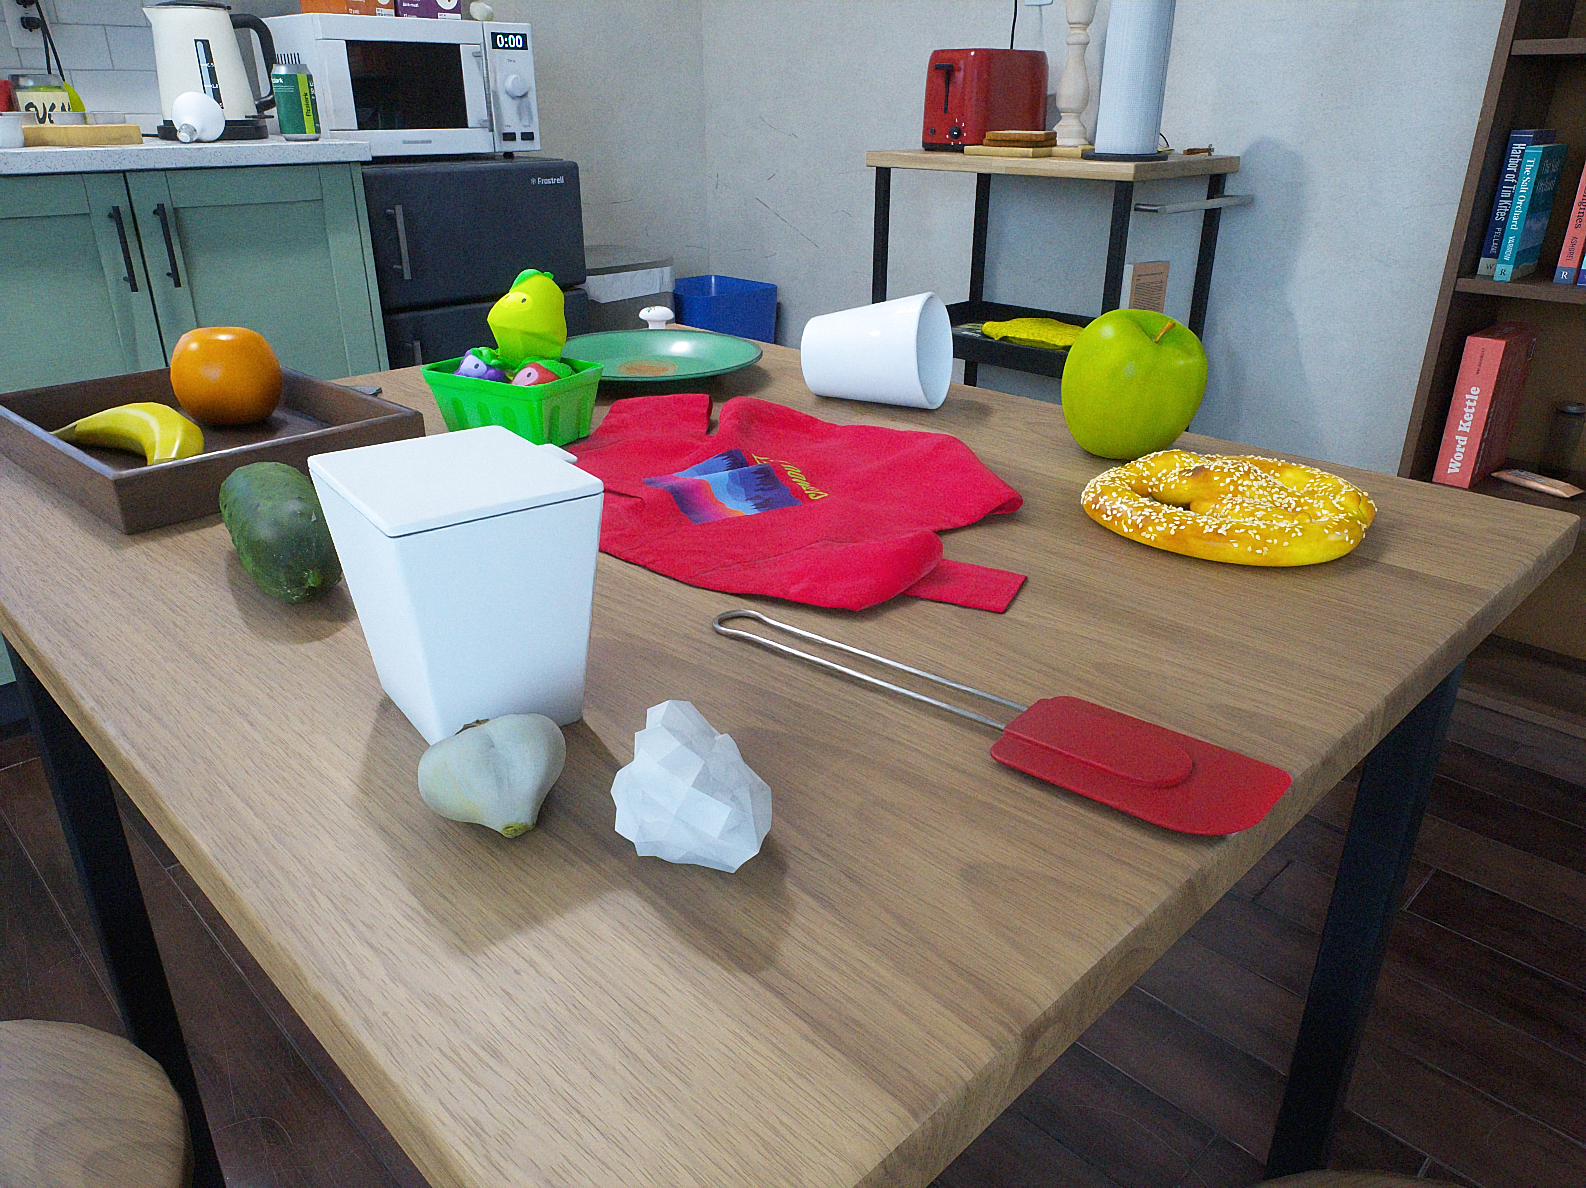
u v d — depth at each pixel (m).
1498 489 1.828
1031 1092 1.212
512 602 0.398
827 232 3.012
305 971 0.317
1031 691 0.464
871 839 0.372
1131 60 1.925
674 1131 0.267
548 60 2.836
